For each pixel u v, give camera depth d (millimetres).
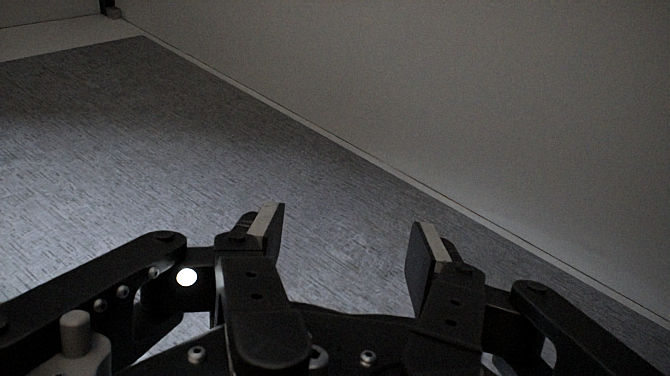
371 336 89
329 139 913
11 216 601
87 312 87
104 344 85
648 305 681
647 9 539
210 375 72
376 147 879
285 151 849
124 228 622
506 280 679
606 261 694
